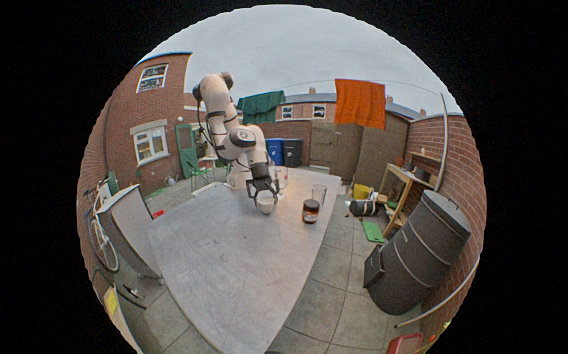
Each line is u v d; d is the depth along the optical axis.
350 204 1.775
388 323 0.447
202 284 0.237
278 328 0.170
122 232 0.388
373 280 0.698
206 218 0.476
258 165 0.442
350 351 0.364
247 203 0.589
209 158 2.393
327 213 0.515
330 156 4.069
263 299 0.224
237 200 0.616
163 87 1.463
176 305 0.585
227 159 0.446
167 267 0.253
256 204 0.473
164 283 0.714
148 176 2.416
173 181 3.144
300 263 0.309
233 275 0.272
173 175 3.232
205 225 0.436
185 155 3.235
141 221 0.608
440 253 0.272
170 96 1.906
